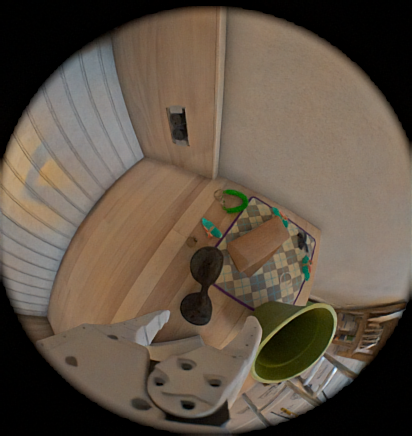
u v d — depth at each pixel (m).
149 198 0.276
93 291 0.162
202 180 0.301
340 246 0.217
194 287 0.189
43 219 0.106
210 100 0.132
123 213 0.256
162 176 0.311
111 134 0.211
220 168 0.290
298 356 0.059
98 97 0.100
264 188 0.265
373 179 0.063
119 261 0.203
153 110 0.184
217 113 0.150
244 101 0.128
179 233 0.235
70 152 0.128
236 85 0.107
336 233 0.205
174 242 0.226
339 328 0.412
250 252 0.192
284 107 0.104
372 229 0.104
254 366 0.053
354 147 0.067
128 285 0.182
